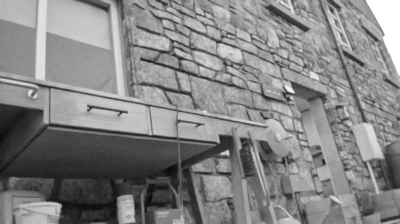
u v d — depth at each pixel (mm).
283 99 4092
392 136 7035
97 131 1277
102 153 1508
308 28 5683
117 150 1504
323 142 5169
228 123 1836
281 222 2241
